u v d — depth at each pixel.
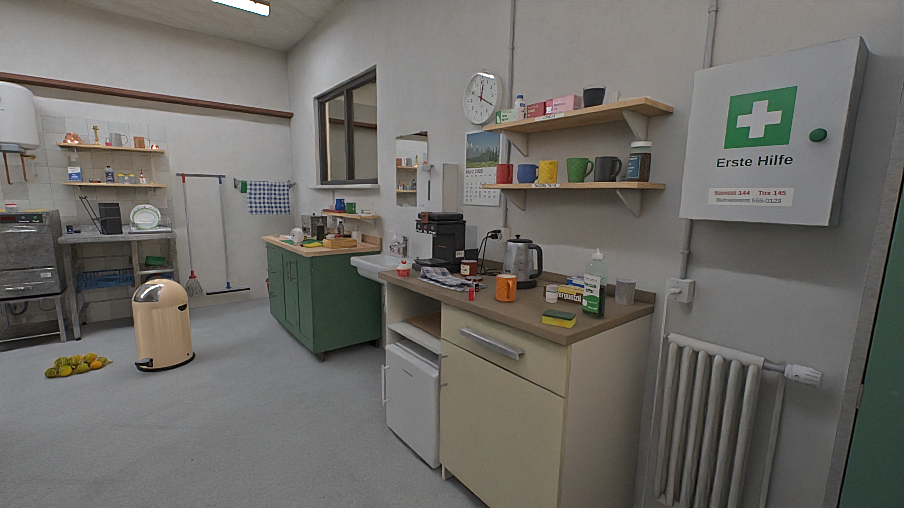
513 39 1.924
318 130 4.147
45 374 2.656
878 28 0.995
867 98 1.021
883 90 0.998
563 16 1.697
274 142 4.642
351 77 3.348
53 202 3.542
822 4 1.071
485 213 2.187
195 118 4.127
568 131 1.727
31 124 3.199
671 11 1.364
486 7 2.046
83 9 3.502
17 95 3.092
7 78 3.200
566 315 1.228
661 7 1.388
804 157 1.017
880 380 0.719
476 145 2.188
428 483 1.762
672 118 1.391
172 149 4.040
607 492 1.468
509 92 1.948
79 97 3.562
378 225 3.186
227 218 4.440
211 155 4.262
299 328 3.166
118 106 3.735
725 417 1.249
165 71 3.920
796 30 1.116
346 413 2.311
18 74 3.217
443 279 1.744
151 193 3.974
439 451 1.758
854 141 1.046
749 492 1.306
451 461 1.691
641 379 1.524
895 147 0.680
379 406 2.393
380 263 2.910
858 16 1.020
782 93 1.040
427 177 2.384
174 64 3.957
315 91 3.999
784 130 1.043
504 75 1.990
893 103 0.987
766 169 1.080
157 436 2.066
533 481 1.320
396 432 2.044
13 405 2.338
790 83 1.026
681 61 1.353
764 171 1.084
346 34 3.339
